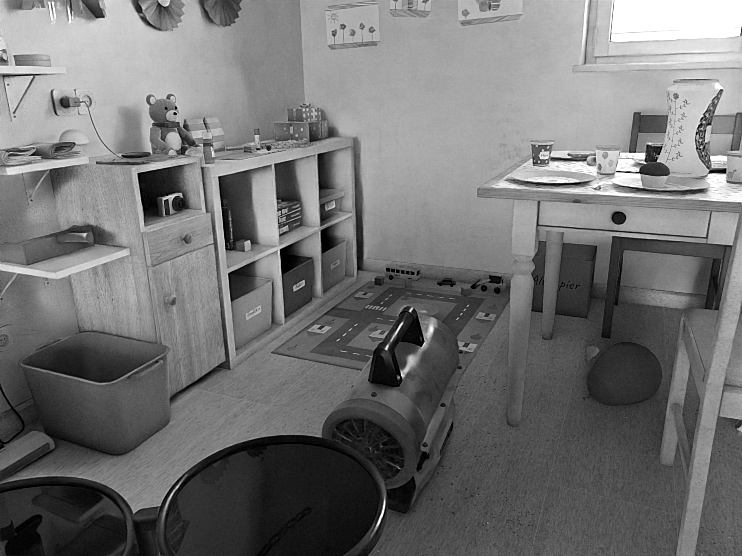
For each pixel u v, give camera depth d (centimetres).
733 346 129.5
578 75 263.6
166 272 185.4
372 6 292.2
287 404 197.7
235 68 265.3
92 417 168.6
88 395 165.6
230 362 221.3
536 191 150.8
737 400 114.4
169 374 191.9
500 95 279.8
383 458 143.5
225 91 260.8
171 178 202.2
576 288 261.6
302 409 194.5
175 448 174.8
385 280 320.1
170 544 92.5
